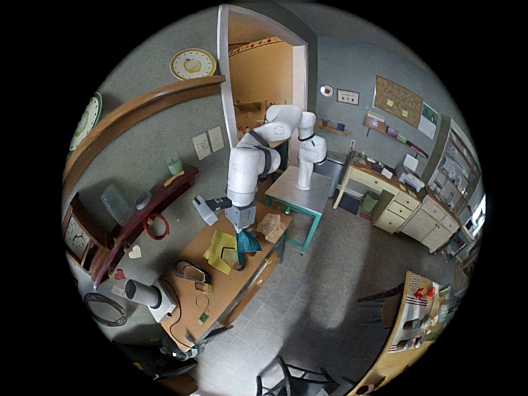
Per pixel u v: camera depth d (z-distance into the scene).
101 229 0.159
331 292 1.041
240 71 1.255
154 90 0.151
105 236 0.169
